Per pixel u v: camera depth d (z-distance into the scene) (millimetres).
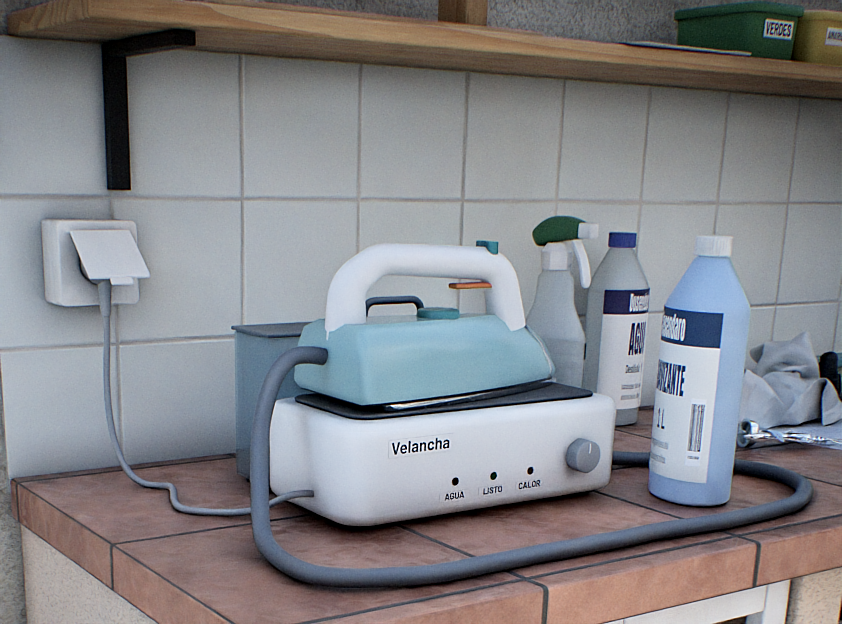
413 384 1117
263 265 1375
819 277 1900
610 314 1555
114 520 1132
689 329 1176
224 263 1349
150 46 1123
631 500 1241
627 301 1552
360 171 1411
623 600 1026
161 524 1122
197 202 1313
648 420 1653
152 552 1040
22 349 1252
